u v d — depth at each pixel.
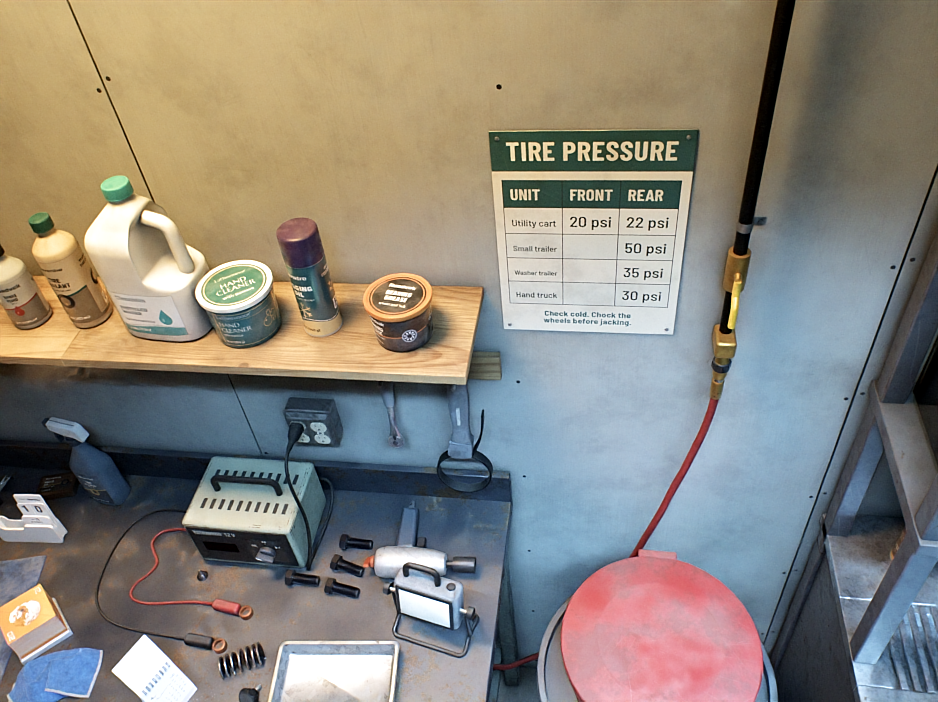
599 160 1.190
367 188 1.291
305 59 1.150
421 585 1.501
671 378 1.488
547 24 1.063
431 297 1.264
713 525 1.790
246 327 1.306
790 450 1.578
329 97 1.187
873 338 1.351
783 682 2.021
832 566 1.611
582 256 1.319
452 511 1.807
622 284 1.347
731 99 1.097
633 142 1.161
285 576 1.692
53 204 1.416
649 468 1.683
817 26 1.014
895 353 1.310
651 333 1.414
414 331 1.268
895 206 1.173
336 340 1.332
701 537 1.830
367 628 1.624
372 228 1.346
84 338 1.397
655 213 1.240
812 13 1.004
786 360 1.415
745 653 1.527
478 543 1.741
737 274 1.235
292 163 1.279
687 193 1.207
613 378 1.511
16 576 1.789
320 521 1.821
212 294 1.299
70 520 1.890
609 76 1.100
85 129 1.293
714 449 1.610
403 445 1.755
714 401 1.429
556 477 1.753
